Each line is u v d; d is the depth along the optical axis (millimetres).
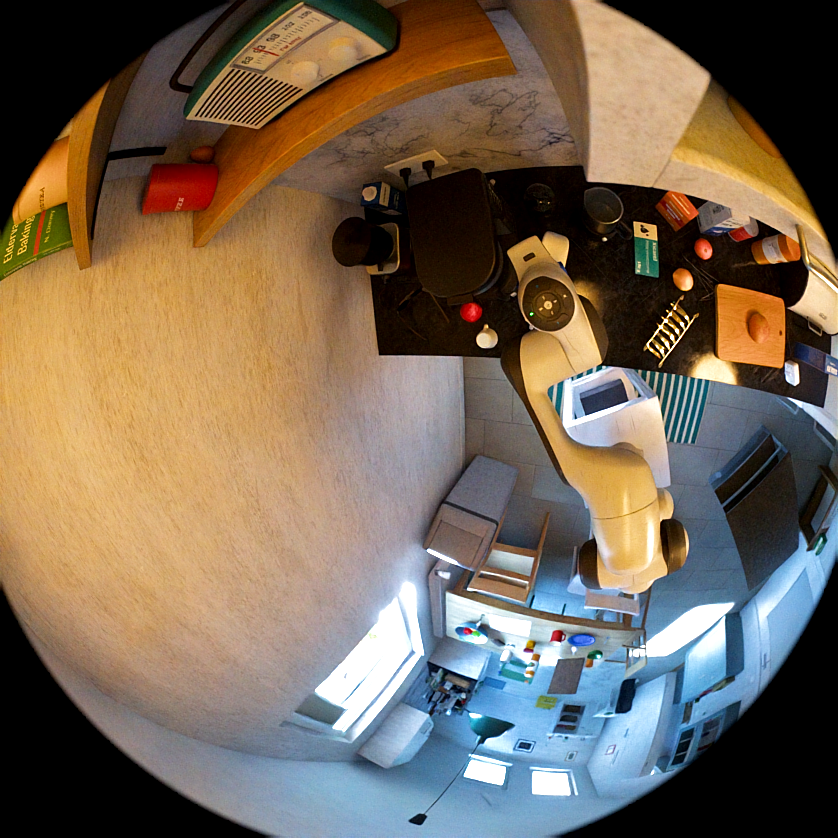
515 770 1497
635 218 463
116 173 155
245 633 585
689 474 1203
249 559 638
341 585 1001
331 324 850
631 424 782
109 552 283
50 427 183
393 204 670
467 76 113
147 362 390
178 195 253
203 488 529
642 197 419
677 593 1366
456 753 2203
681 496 1265
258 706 535
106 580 252
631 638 1211
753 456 759
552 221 598
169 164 203
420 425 1448
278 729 571
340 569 993
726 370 438
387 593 1338
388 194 634
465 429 2037
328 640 928
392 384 1189
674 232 408
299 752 617
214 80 68
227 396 578
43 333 145
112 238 237
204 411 527
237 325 574
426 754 2105
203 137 236
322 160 483
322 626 899
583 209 471
